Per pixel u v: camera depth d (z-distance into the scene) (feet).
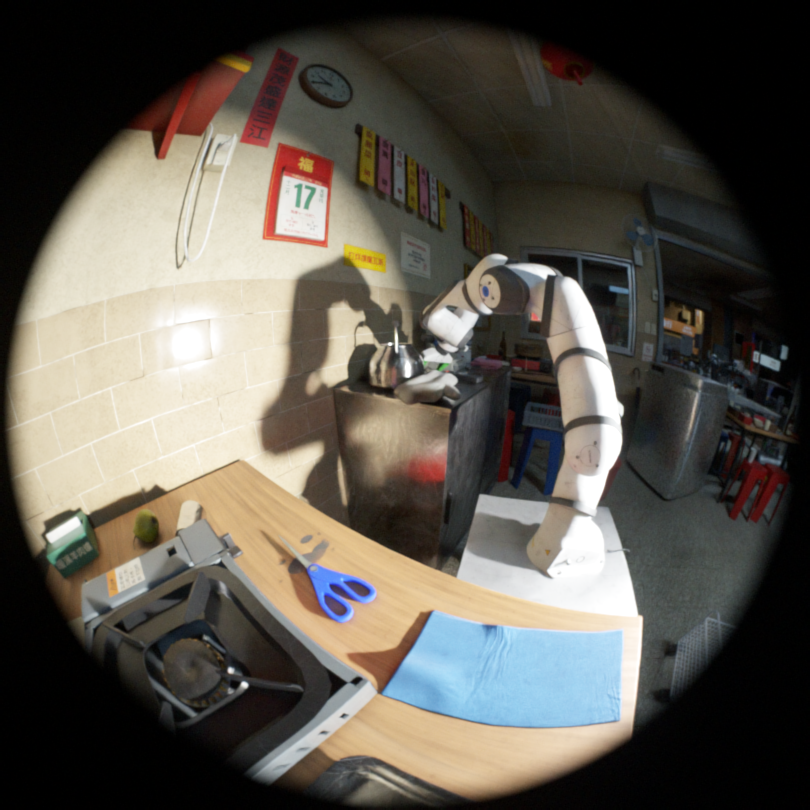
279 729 0.211
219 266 1.640
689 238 3.496
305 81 1.036
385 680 0.587
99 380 0.921
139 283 1.053
